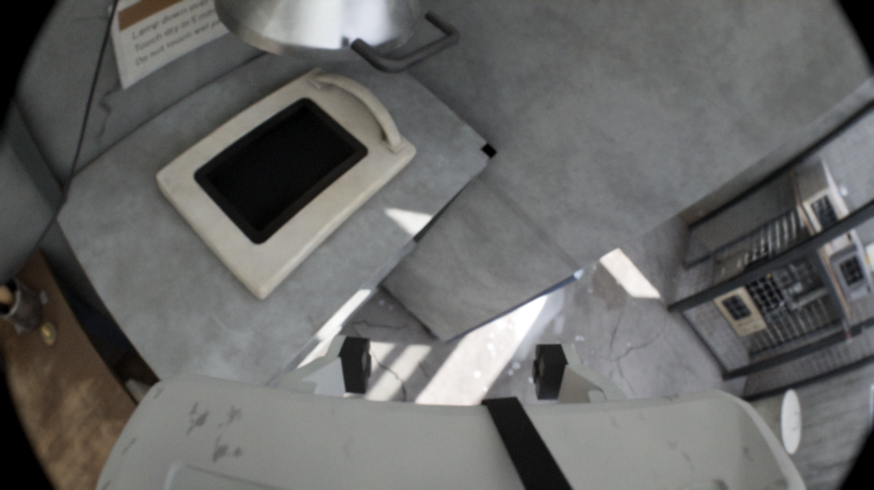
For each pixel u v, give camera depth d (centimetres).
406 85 78.1
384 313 158.8
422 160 71.8
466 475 8.8
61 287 44.6
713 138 55.4
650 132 62.3
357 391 15.2
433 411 11.0
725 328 257.3
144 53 40.7
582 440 9.8
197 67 54.7
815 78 37.3
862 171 159.6
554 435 10.0
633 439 9.6
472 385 161.3
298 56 29.7
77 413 37.5
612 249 83.3
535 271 102.1
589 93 64.7
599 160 72.1
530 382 172.5
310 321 52.9
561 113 70.6
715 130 54.3
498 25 65.7
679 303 223.9
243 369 46.5
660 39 50.9
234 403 10.4
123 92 43.3
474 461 9.2
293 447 9.2
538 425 10.4
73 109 35.8
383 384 147.1
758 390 228.4
